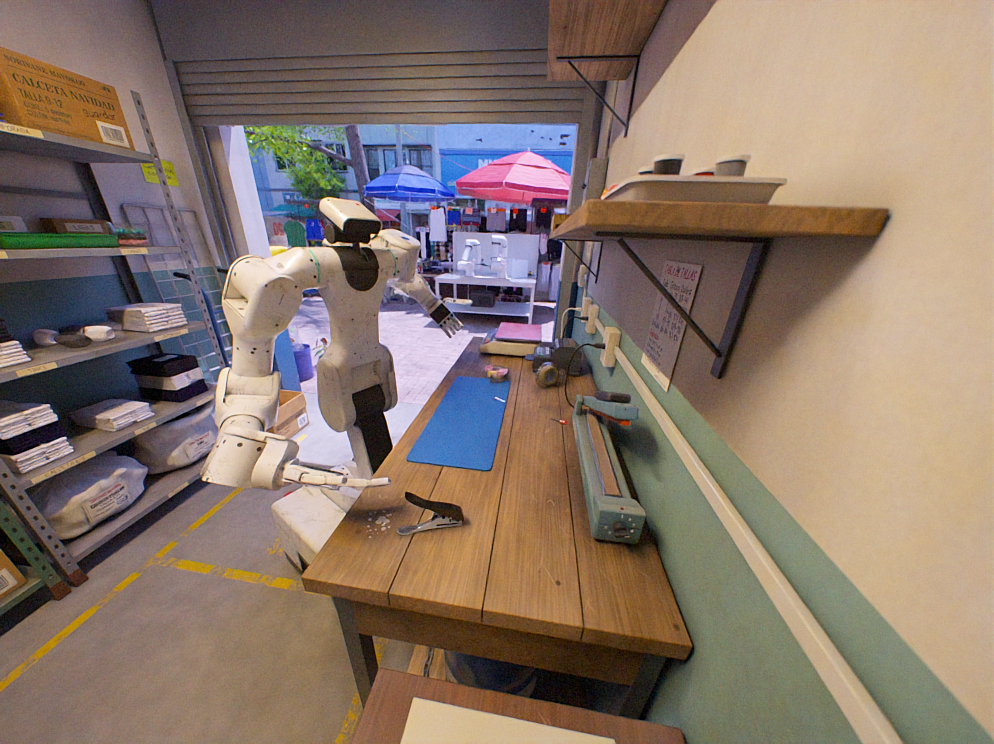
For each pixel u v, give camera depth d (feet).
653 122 2.739
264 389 2.644
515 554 1.823
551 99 5.297
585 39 3.146
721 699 1.248
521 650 1.744
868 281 0.836
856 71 0.918
